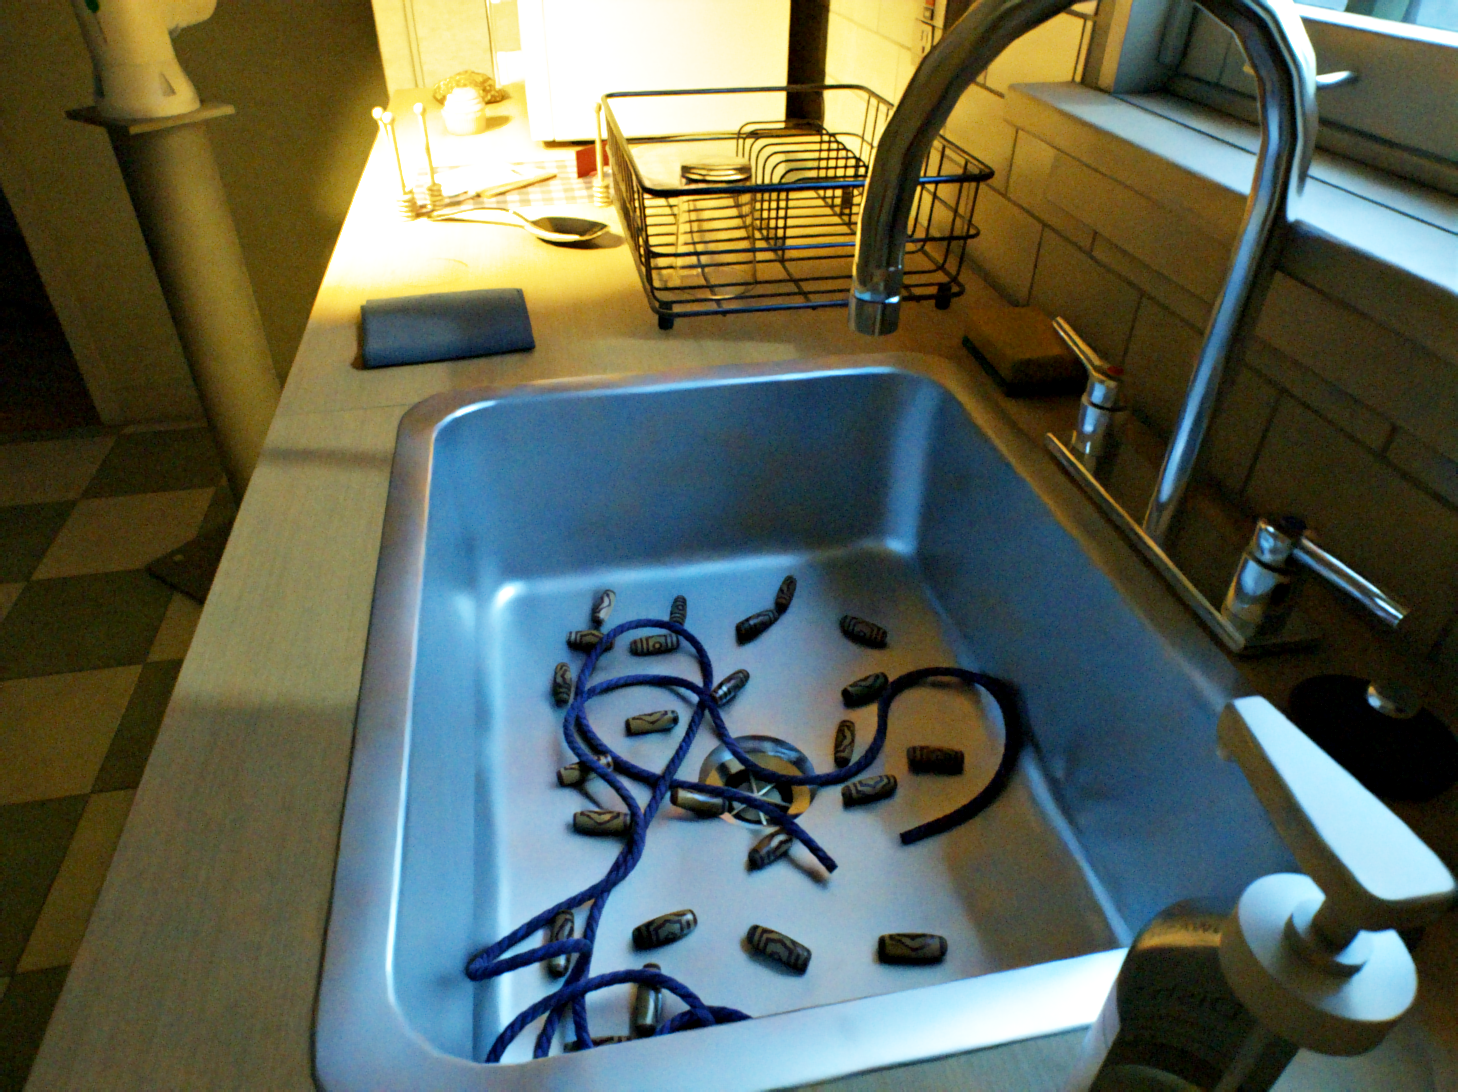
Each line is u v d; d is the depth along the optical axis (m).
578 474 0.756
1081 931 0.552
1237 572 0.496
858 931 0.552
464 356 0.765
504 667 0.725
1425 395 0.462
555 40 1.200
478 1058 0.477
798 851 0.597
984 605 0.698
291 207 2.294
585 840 0.602
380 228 1.026
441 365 0.759
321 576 0.542
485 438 0.721
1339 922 0.207
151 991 0.347
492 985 0.514
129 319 2.372
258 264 2.355
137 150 1.504
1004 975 0.351
